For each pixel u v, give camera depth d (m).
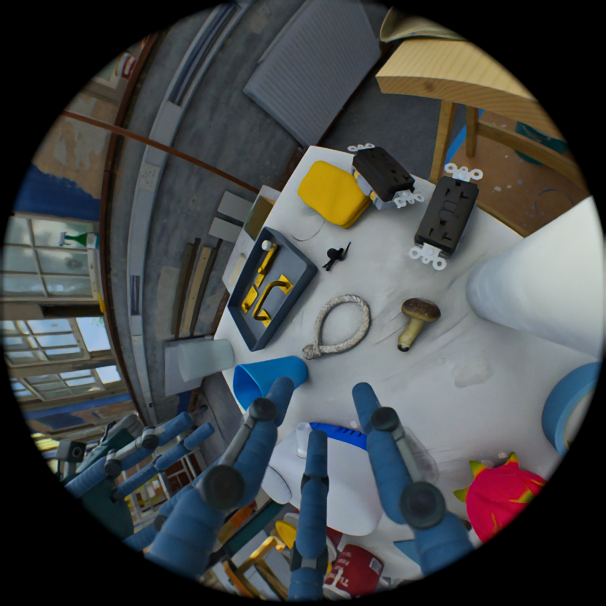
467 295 0.123
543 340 0.080
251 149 0.876
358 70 0.656
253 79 0.513
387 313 0.179
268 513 0.348
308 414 0.247
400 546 0.120
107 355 1.271
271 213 0.306
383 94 0.745
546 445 0.061
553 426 0.055
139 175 0.586
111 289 0.854
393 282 0.175
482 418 0.108
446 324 0.140
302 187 0.231
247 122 0.736
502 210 0.475
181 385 2.117
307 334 0.250
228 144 0.778
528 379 0.086
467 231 0.125
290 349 0.272
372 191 0.155
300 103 0.718
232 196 1.021
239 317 0.346
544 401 0.072
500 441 0.091
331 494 0.108
